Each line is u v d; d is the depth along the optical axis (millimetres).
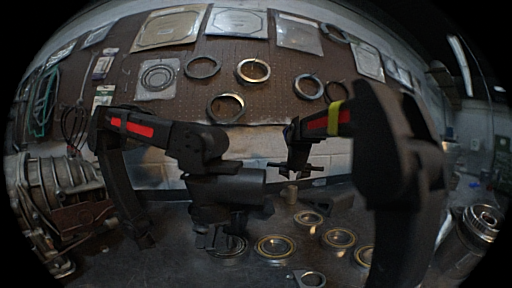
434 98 1275
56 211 95
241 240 332
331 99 642
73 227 125
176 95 500
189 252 300
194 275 218
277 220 490
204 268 248
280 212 547
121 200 231
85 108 339
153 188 576
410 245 52
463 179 527
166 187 594
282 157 714
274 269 258
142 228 258
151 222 298
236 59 523
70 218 128
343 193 521
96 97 357
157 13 310
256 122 610
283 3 489
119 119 185
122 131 186
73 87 297
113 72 375
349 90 703
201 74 505
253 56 537
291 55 577
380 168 84
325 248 321
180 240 346
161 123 177
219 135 195
